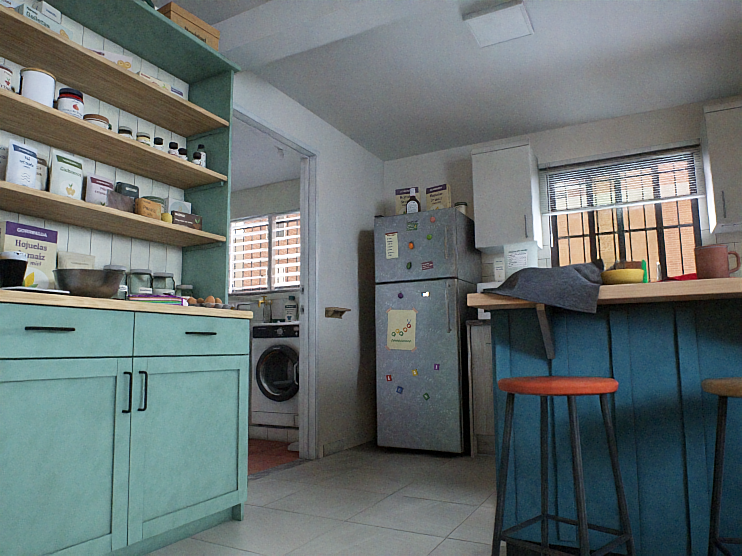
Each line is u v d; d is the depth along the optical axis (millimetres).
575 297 1495
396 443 3630
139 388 1797
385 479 2916
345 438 3815
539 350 1730
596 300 1466
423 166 4526
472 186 4296
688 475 1487
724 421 1320
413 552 1860
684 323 1533
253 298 5270
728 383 1187
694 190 3559
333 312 3700
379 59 3033
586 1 2516
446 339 3537
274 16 2476
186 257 2532
